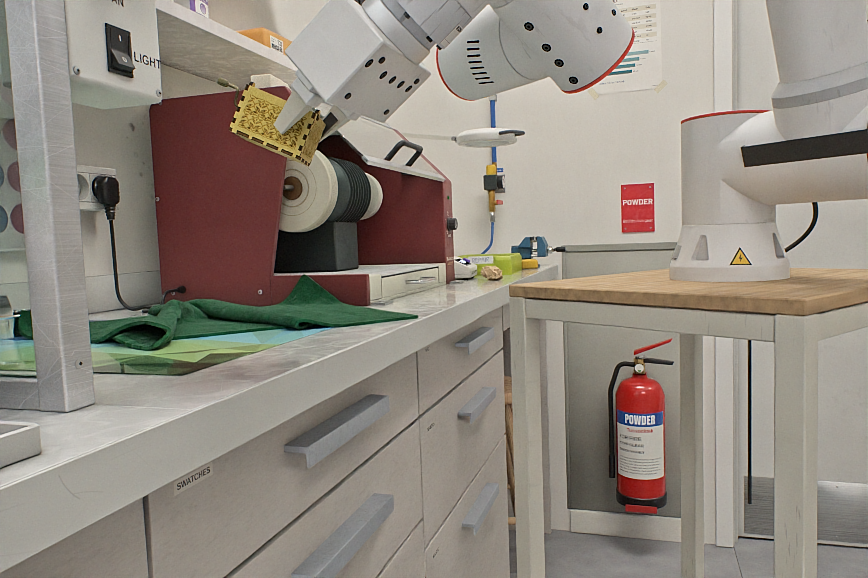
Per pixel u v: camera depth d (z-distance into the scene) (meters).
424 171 1.317
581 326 2.187
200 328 0.802
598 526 2.218
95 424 0.400
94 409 0.438
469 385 1.251
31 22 0.412
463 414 1.167
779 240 0.860
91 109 1.111
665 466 2.044
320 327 0.799
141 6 0.500
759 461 2.120
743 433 2.127
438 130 2.274
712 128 0.846
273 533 0.594
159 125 1.128
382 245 1.490
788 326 0.630
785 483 0.643
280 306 1.052
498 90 0.664
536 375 0.918
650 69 2.060
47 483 0.322
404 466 0.914
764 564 1.988
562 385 2.225
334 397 0.713
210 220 1.115
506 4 0.545
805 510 0.632
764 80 2.024
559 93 2.147
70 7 0.438
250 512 0.561
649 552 2.088
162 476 0.398
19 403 0.444
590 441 2.211
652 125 2.073
